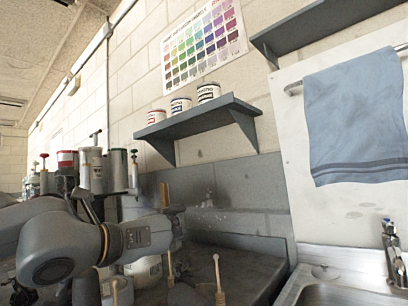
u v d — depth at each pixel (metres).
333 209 0.532
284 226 0.621
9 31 1.617
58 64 2.168
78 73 2.078
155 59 1.136
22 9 1.436
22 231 0.235
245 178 0.721
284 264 0.559
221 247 0.744
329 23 0.511
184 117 0.650
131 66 1.316
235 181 0.747
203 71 0.876
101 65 1.664
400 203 0.442
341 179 0.452
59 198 0.291
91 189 0.747
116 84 1.446
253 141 0.670
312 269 0.508
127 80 1.338
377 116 0.421
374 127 0.422
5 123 3.557
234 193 0.747
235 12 0.780
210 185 0.824
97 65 1.724
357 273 0.466
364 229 0.483
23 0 1.367
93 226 0.277
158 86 1.100
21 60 2.009
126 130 1.303
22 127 4.031
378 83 0.423
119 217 1.307
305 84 0.522
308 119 0.518
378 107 0.422
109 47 1.581
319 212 0.554
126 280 0.459
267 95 0.686
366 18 0.500
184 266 0.451
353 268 0.480
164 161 1.027
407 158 0.381
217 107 0.565
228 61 0.791
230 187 0.760
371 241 0.472
